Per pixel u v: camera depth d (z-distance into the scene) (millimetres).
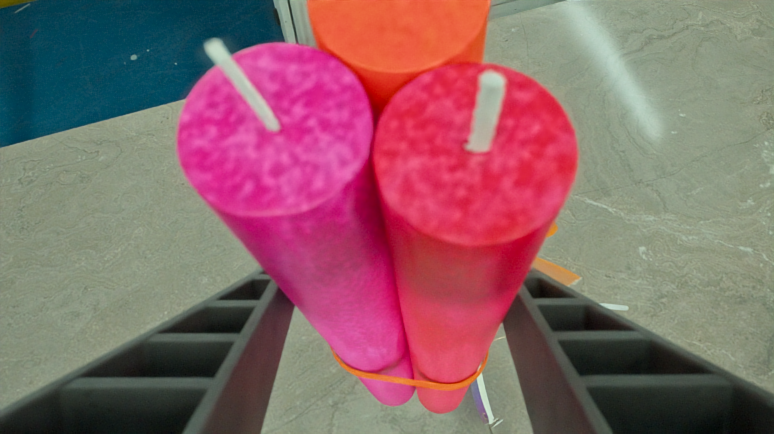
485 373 489
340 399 483
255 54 71
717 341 496
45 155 618
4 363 506
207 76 71
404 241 71
